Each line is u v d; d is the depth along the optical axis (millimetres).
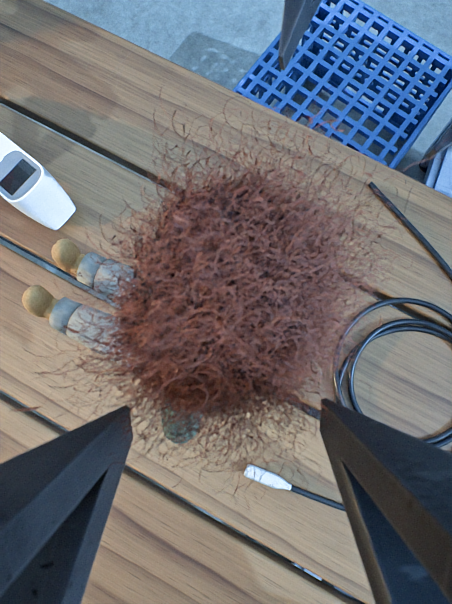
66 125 413
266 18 1286
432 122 1225
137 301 123
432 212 394
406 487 74
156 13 1294
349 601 354
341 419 106
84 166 407
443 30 1270
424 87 905
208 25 1285
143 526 357
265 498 359
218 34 1280
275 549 353
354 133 891
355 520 100
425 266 386
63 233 397
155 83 419
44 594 86
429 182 1052
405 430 365
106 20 1294
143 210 399
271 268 109
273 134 408
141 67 421
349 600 356
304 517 356
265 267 110
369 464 89
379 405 369
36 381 376
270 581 349
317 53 1153
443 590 64
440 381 371
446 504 68
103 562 353
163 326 107
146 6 1299
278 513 357
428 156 147
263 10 1290
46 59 425
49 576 89
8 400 385
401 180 399
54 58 425
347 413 109
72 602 90
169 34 1283
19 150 366
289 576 349
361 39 939
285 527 355
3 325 385
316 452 364
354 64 916
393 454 86
